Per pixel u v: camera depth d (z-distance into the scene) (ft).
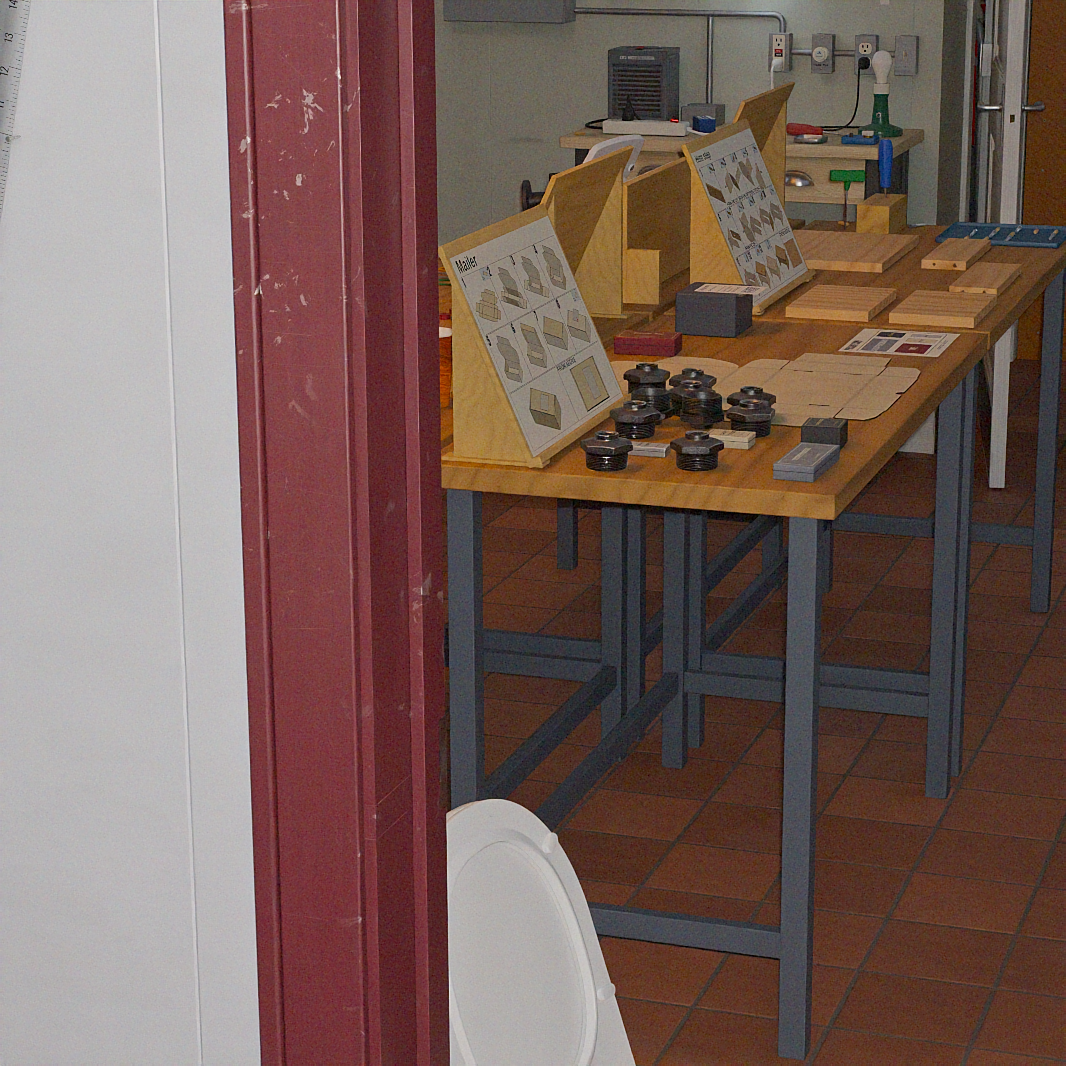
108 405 6.659
